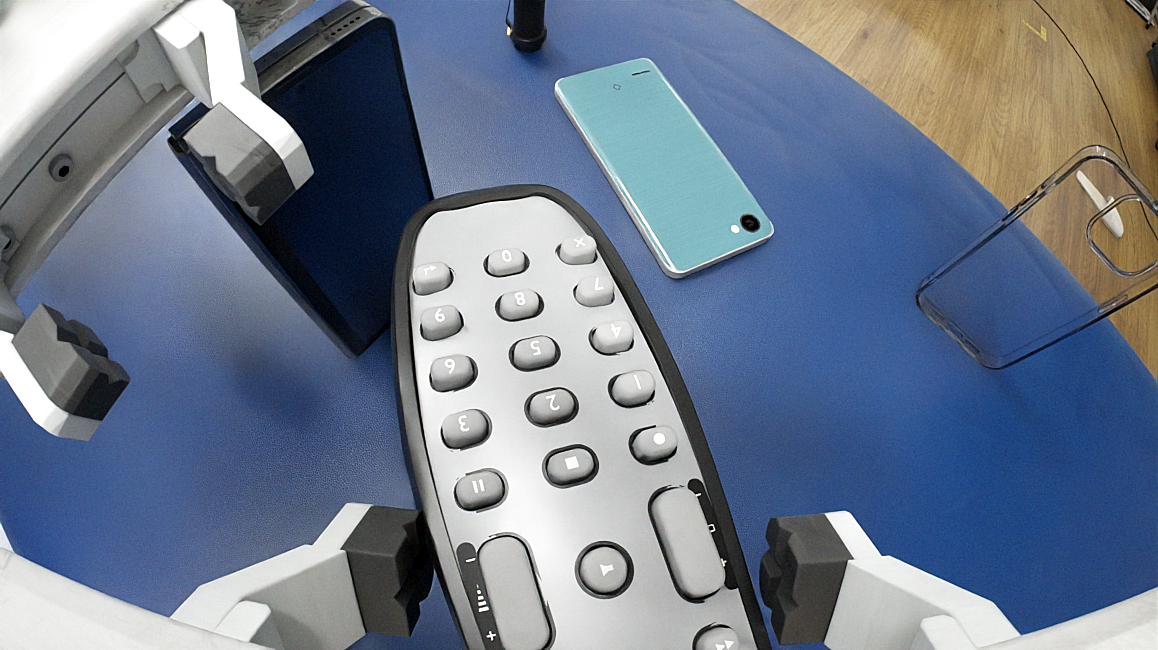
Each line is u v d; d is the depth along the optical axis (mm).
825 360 270
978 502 248
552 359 101
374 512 90
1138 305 1189
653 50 341
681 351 265
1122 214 1330
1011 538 242
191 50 83
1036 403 273
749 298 279
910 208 315
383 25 129
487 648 75
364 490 228
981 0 1689
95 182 91
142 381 234
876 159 328
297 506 222
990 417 267
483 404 95
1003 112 1396
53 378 64
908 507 245
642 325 109
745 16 372
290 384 242
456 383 97
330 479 228
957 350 280
